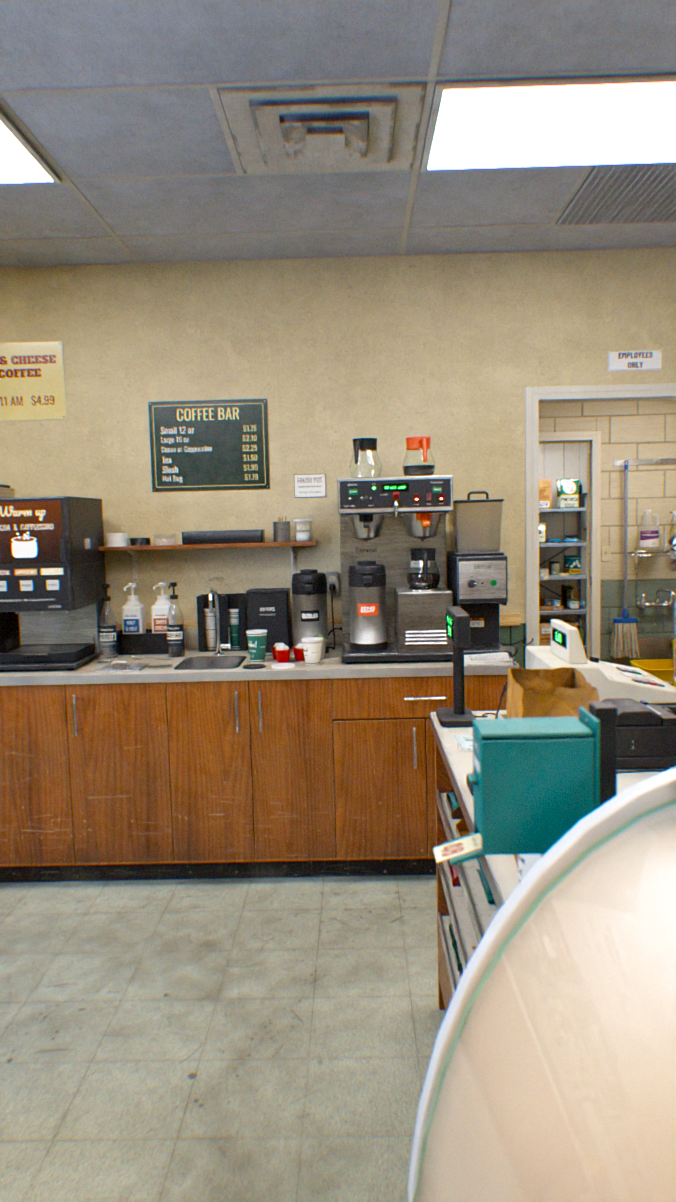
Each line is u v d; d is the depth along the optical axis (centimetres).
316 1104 218.9
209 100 244.3
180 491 404.6
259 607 386.0
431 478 344.3
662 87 240.1
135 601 394.8
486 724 97.0
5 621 384.2
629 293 392.9
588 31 214.2
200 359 398.4
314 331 396.5
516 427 399.6
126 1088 226.9
